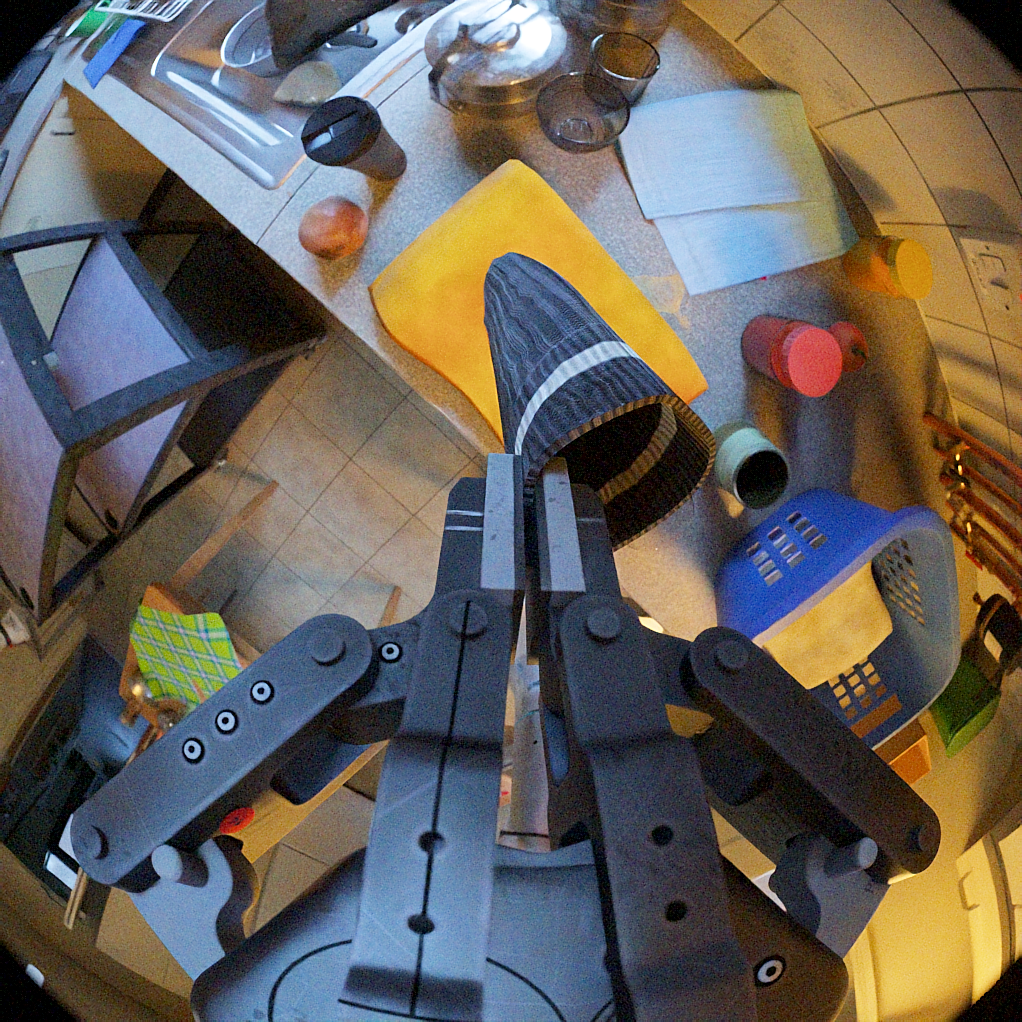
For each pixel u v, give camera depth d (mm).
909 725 630
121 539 918
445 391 513
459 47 221
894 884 552
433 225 385
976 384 372
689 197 389
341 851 2178
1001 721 590
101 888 1008
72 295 614
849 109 234
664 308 458
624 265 439
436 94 277
